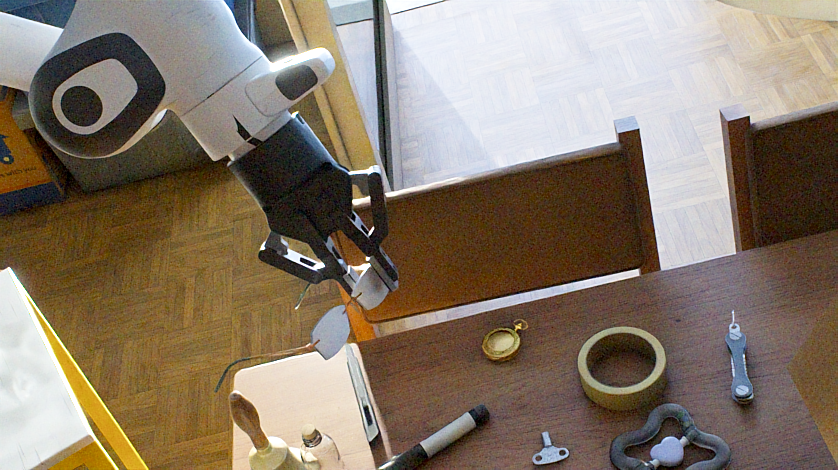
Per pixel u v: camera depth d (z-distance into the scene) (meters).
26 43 1.022
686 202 2.520
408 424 1.315
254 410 1.207
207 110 0.927
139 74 0.908
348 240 1.441
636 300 1.368
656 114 2.750
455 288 1.487
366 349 1.411
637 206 1.436
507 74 2.999
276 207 0.982
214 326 2.582
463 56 3.101
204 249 2.779
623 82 2.864
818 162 1.376
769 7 0.524
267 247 0.996
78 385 1.789
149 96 0.915
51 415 1.423
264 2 3.157
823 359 1.027
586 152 1.391
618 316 1.357
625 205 1.428
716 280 1.362
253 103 0.928
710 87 2.774
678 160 2.620
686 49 2.899
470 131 2.867
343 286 1.006
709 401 1.245
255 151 0.941
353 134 2.357
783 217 1.422
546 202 1.414
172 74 0.922
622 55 2.943
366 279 1.001
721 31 2.917
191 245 2.801
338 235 1.440
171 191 2.972
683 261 2.400
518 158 2.752
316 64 0.928
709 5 3.006
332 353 0.955
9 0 2.598
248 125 0.929
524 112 2.871
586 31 3.052
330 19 2.189
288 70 0.929
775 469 1.171
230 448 2.323
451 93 2.996
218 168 2.996
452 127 2.895
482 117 2.896
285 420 1.361
